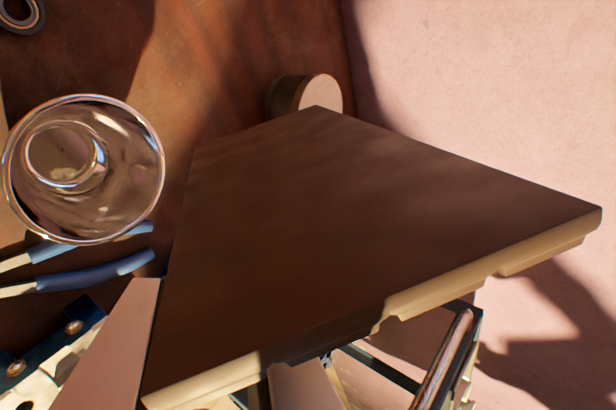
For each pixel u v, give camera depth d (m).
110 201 0.308
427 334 1.056
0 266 0.286
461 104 0.525
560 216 0.052
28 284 0.301
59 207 0.287
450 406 0.665
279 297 0.055
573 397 0.819
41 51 0.273
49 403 0.302
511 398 0.998
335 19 0.529
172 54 0.354
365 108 0.642
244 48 0.419
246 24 0.411
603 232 0.517
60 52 0.283
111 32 0.307
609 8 0.359
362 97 0.630
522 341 0.800
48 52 0.277
